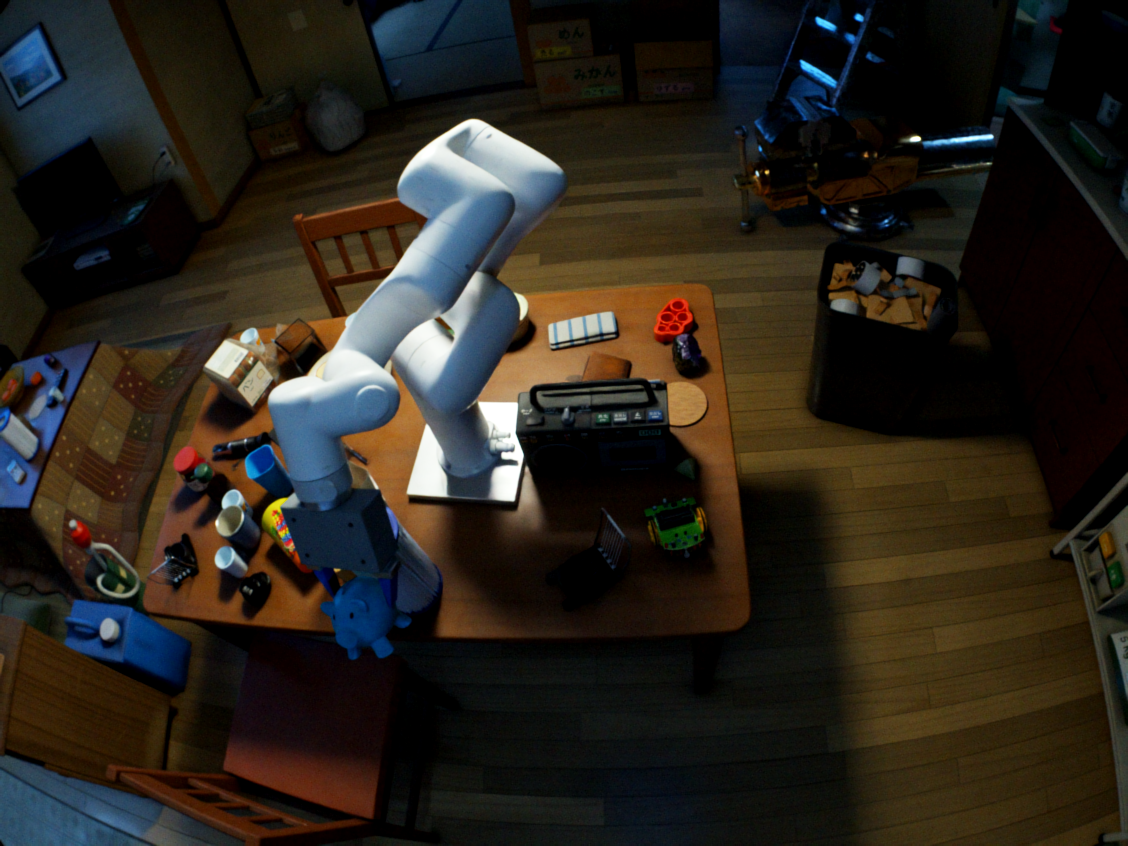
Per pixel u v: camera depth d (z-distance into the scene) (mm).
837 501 1828
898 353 1620
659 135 2990
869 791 1360
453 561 1065
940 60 2676
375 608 769
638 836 1362
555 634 982
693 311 1335
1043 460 1702
